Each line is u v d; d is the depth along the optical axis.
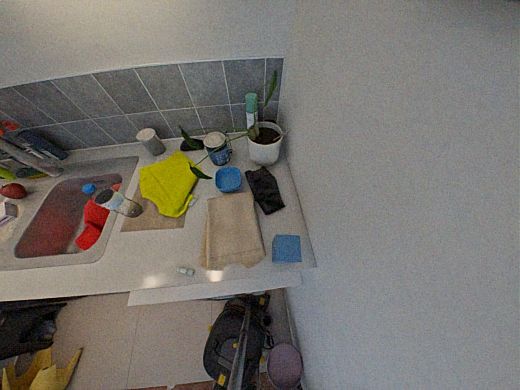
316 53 0.298
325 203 0.340
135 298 0.430
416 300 0.150
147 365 0.905
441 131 0.117
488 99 0.088
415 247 0.149
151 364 0.908
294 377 0.695
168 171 0.578
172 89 0.501
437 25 0.107
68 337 0.956
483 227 0.097
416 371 0.152
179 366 0.908
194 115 0.601
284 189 0.549
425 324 0.142
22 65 0.371
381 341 0.202
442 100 0.113
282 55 0.458
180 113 0.584
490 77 0.085
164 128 0.632
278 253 0.327
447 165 0.116
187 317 1.045
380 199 0.188
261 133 0.546
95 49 0.379
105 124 0.572
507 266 0.087
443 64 0.108
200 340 0.980
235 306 1.005
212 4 0.344
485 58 0.086
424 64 0.121
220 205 0.474
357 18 0.183
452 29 0.099
